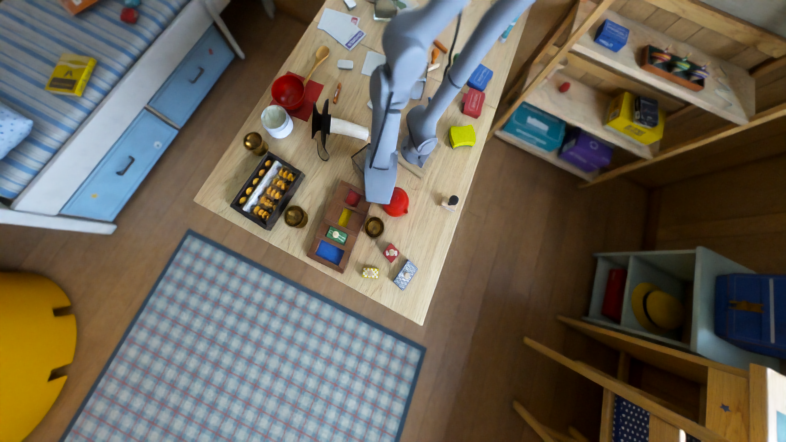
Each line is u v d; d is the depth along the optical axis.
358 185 0.646
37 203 0.978
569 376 1.253
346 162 0.660
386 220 0.627
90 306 1.187
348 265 0.593
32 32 1.076
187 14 1.217
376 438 1.127
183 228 1.307
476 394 1.204
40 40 1.069
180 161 1.398
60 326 1.106
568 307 1.340
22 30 1.075
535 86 1.061
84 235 1.265
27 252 1.228
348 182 0.646
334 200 0.615
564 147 1.393
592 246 1.437
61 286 1.200
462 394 1.200
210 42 1.380
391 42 0.307
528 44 1.144
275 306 1.237
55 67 1.013
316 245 0.584
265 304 1.237
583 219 1.477
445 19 0.285
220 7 1.356
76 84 1.000
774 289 0.763
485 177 1.503
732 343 0.846
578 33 0.821
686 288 1.173
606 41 0.839
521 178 1.518
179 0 1.191
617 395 0.808
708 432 0.567
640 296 1.136
